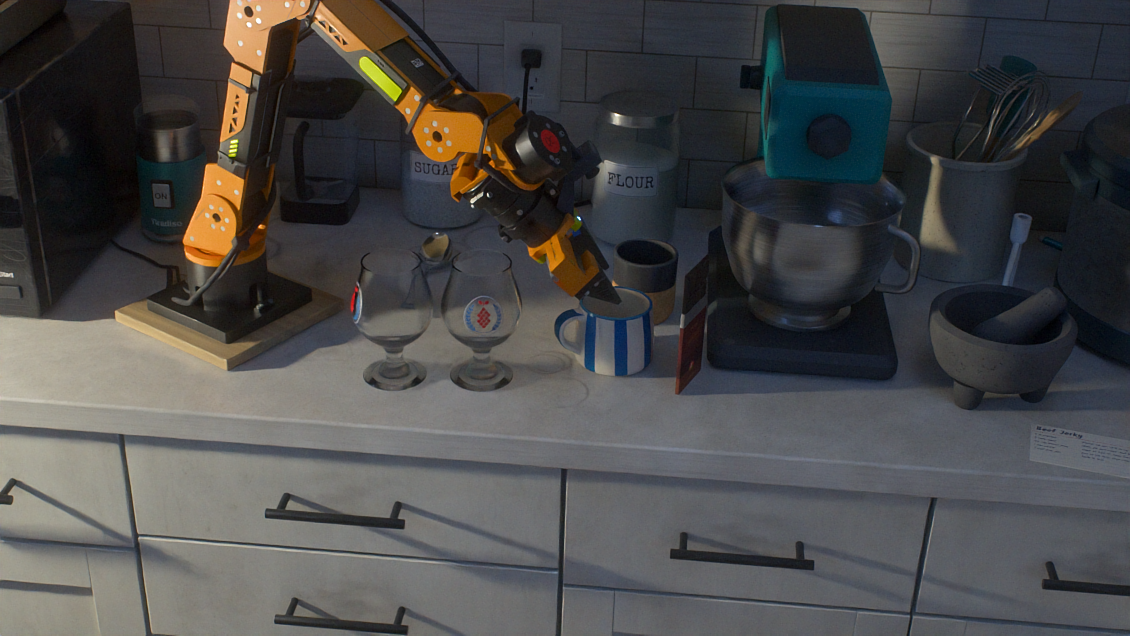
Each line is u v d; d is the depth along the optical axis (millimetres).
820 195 1766
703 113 1996
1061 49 1906
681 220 2029
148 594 1702
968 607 1596
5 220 1635
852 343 1657
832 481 1513
